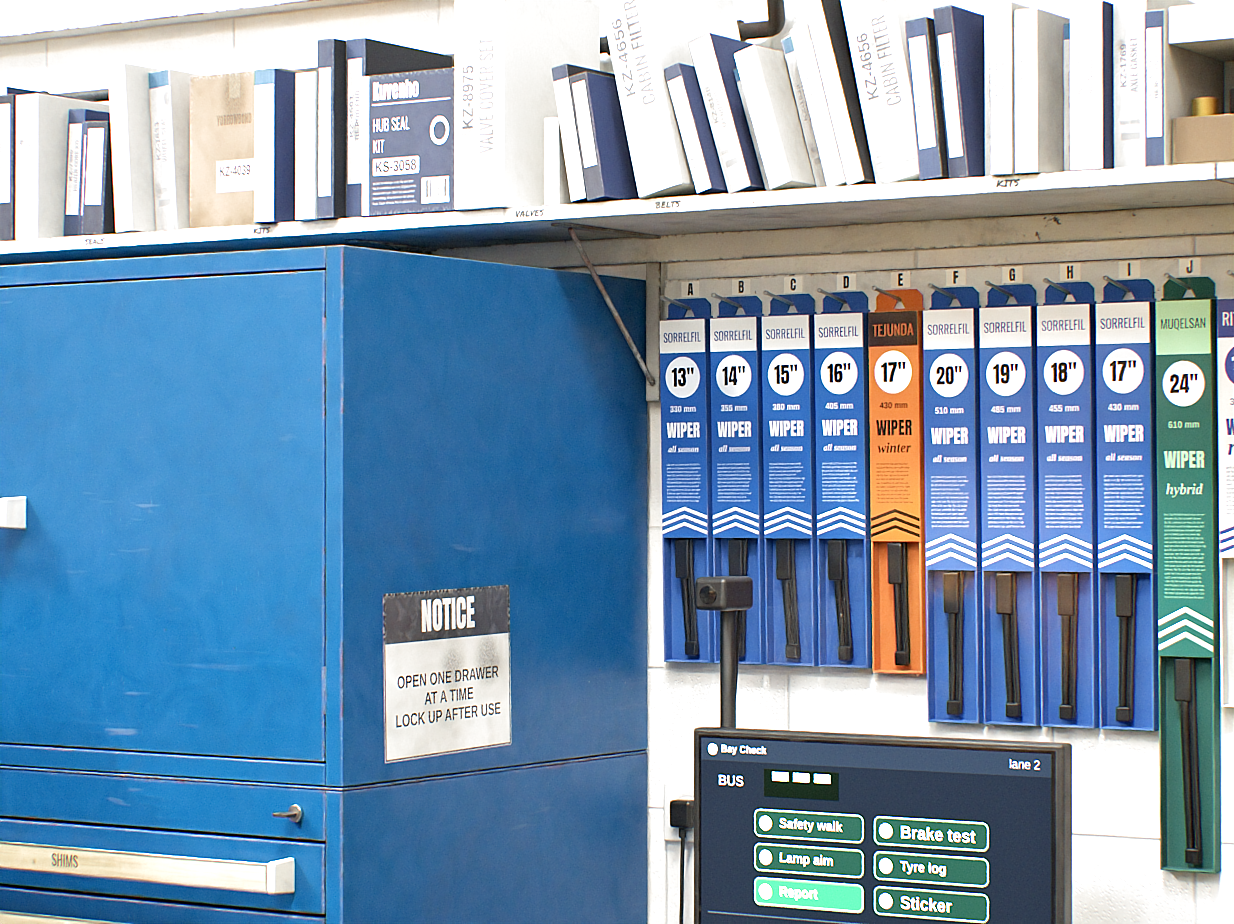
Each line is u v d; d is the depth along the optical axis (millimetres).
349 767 3815
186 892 3942
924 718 4171
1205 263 3942
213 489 3923
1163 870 3977
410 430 3926
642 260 4402
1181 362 3934
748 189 4028
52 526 4076
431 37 4640
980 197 3846
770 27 4263
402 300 3914
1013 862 3737
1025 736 4088
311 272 3839
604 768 4303
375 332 3866
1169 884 3973
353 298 3828
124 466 4007
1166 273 3887
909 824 3816
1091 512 4007
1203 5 3667
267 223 4427
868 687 4218
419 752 3938
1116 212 3999
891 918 3828
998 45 3779
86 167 4624
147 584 3983
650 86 4056
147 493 3985
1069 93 3805
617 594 4334
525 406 4145
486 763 4063
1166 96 3688
